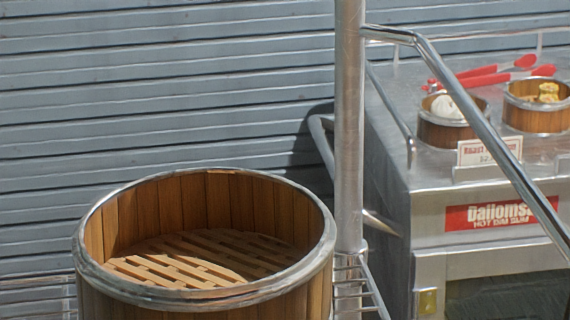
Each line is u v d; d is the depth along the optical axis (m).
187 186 0.994
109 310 0.867
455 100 0.942
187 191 0.996
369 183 2.554
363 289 2.703
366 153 2.557
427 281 2.277
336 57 1.082
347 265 1.155
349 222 1.141
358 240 1.153
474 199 2.252
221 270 0.958
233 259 0.977
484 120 0.900
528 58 2.661
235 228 1.011
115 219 0.969
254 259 0.970
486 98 2.535
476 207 2.259
